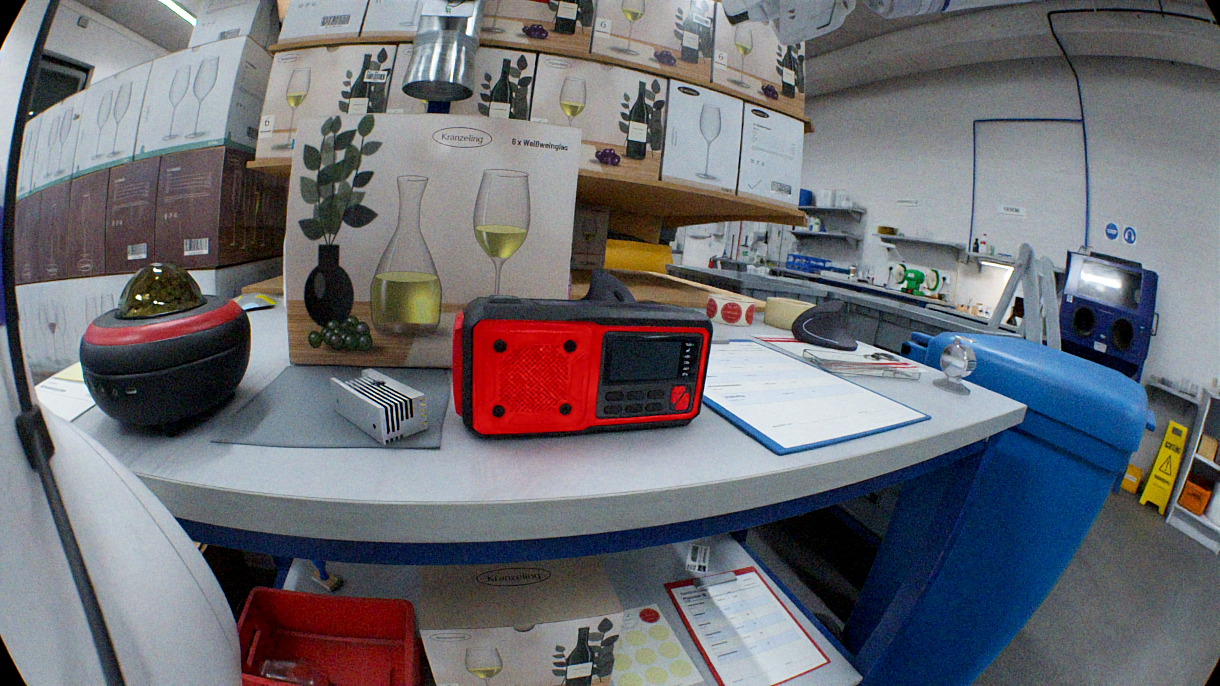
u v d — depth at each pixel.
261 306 0.525
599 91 0.747
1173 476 0.917
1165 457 1.035
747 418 0.330
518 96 0.704
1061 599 0.804
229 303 0.224
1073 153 1.894
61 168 0.310
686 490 0.233
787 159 0.909
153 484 0.131
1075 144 1.849
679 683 0.579
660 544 0.272
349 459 0.209
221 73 0.485
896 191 3.970
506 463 0.237
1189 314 0.958
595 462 0.250
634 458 0.260
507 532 0.204
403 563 0.218
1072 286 1.794
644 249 2.135
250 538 0.181
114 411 0.131
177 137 0.482
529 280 0.381
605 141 0.777
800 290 1.415
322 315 0.329
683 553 0.944
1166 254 1.148
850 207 4.353
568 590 0.530
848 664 0.586
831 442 0.296
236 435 0.198
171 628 0.052
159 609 0.052
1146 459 1.299
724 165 0.864
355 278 0.332
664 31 0.748
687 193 0.879
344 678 0.454
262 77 0.610
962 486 0.465
